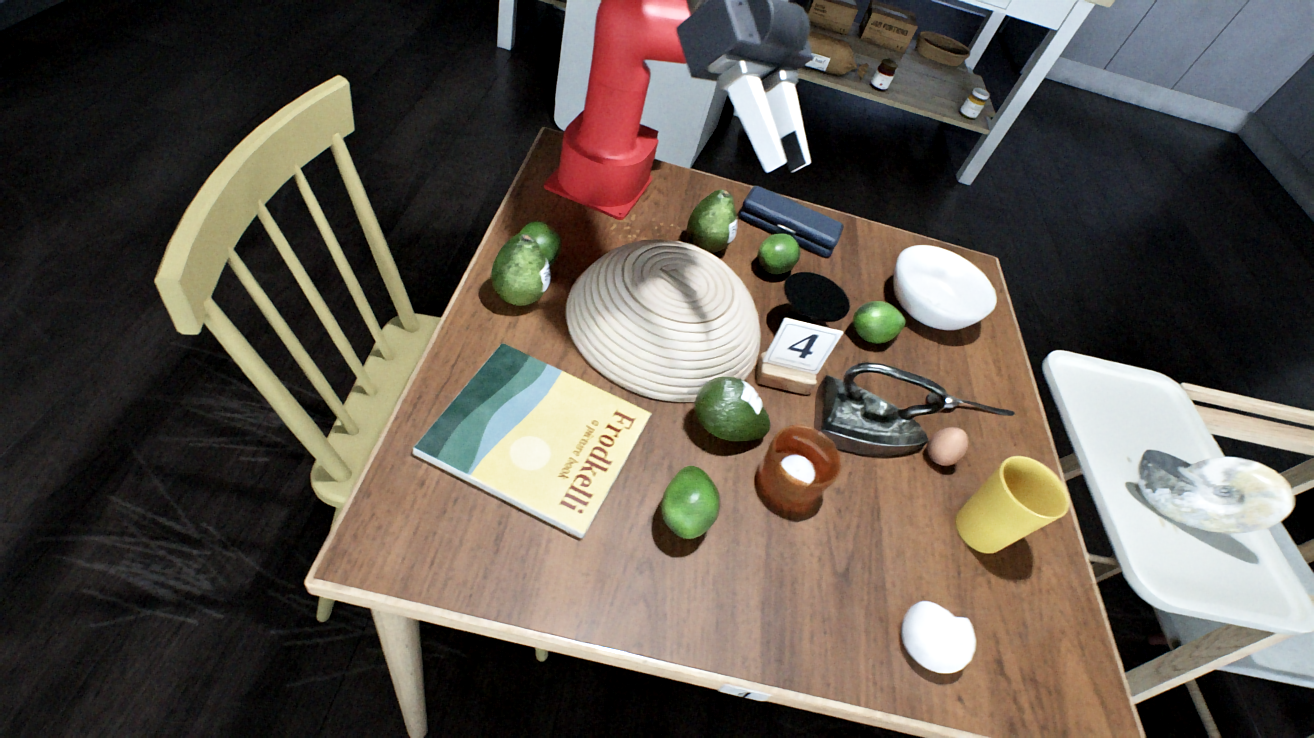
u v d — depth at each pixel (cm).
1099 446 92.1
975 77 302.7
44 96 196.3
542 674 127.0
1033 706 65.0
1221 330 258.0
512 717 121.2
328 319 91.9
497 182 217.7
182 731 109.6
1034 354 223.0
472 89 249.4
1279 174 365.6
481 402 71.7
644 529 67.9
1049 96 374.7
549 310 84.0
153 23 231.0
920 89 280.4
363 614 126.6
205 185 69.3
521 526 65.2
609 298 78.2
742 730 128.5
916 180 280.2
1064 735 63.9
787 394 83.9
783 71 60.2
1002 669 66.8
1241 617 77.3
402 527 62.5
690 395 78.8
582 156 93.3
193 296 64.9
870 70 281.4
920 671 64.7
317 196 195.3
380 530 61.8
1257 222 327.2
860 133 295.8
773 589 66.8
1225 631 90.2
